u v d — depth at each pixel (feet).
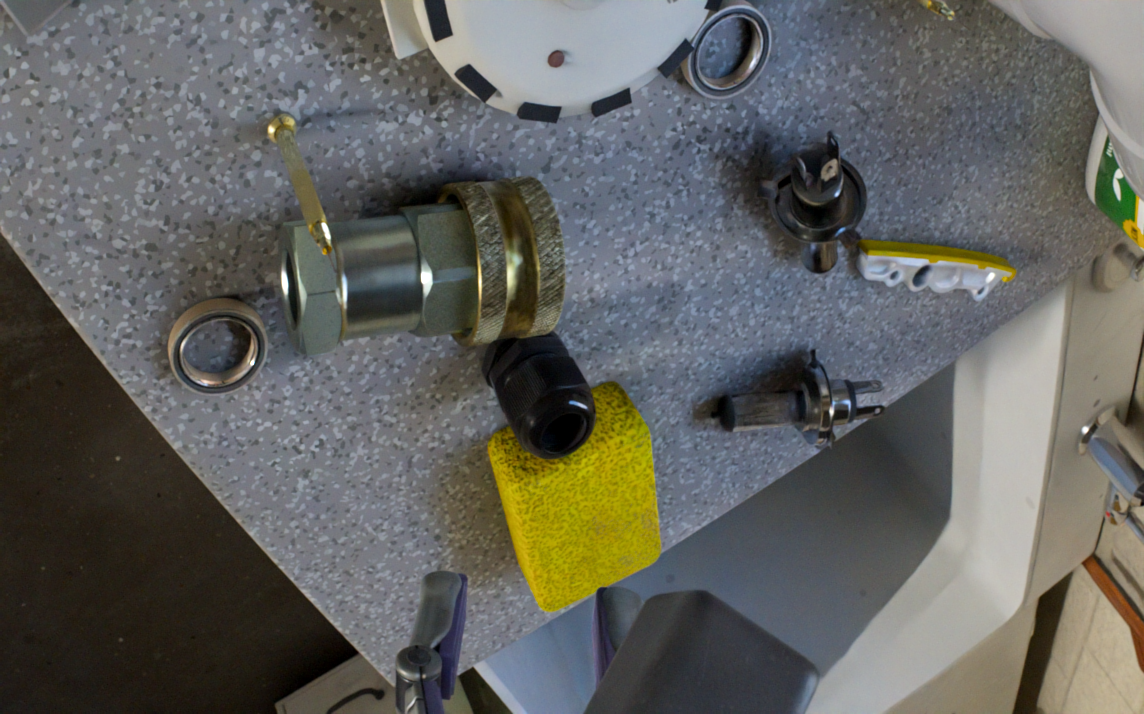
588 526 1.589
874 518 3.859
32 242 1.049
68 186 1.034
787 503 3.995
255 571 5.841
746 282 1.587
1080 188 1.844
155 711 6.213
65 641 5.509
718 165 1.422
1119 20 1.090
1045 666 4.550
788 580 3.817
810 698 0.463
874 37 1.400
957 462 3.418
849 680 3.537
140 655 5.847
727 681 0.453
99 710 5.984
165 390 1.248
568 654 3.844
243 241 1.177
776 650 0.462
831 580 3.770
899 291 1.772
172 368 1.206
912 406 3.553
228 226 1.156
